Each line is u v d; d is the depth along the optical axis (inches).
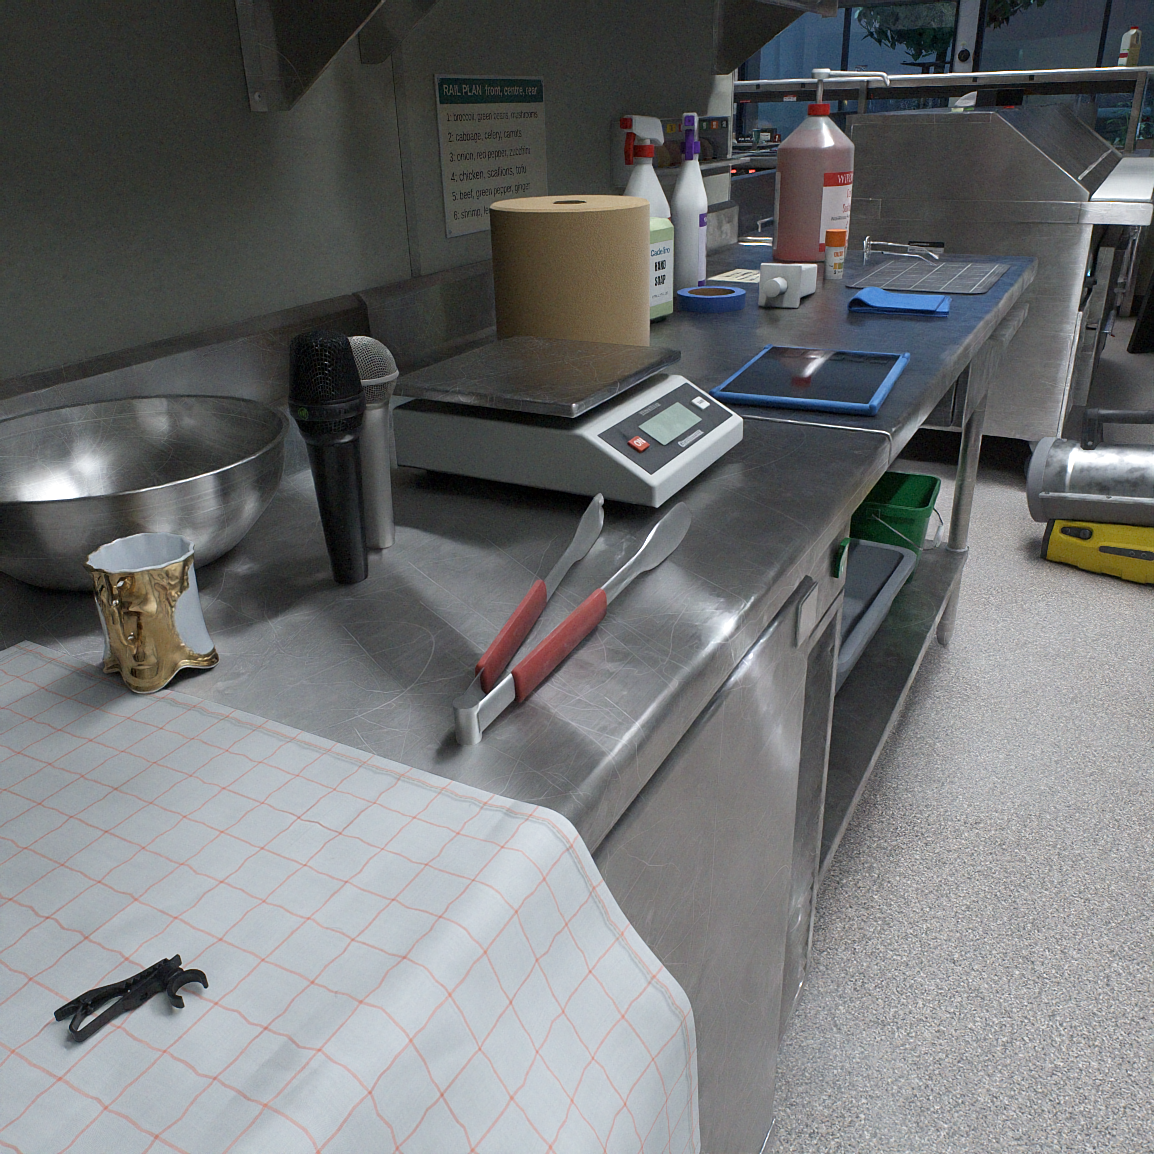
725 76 87.59
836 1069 54.07
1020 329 124.62
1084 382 139.75
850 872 67.80
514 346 39.71
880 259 83.03
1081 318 121.17
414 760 20.66
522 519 32.60
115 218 38.44
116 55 37.32
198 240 41.98
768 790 32.00
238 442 33.77
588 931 18.37
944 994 58.40
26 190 35.23
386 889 17.21
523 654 24.55
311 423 26.12
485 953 16.30
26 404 35.15
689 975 27.67
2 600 28.05
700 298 63.56
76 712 22.59
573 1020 17.50
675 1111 18.90
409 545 30.88
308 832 18.62
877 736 64.99
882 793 75.42
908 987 58.93
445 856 17.92
